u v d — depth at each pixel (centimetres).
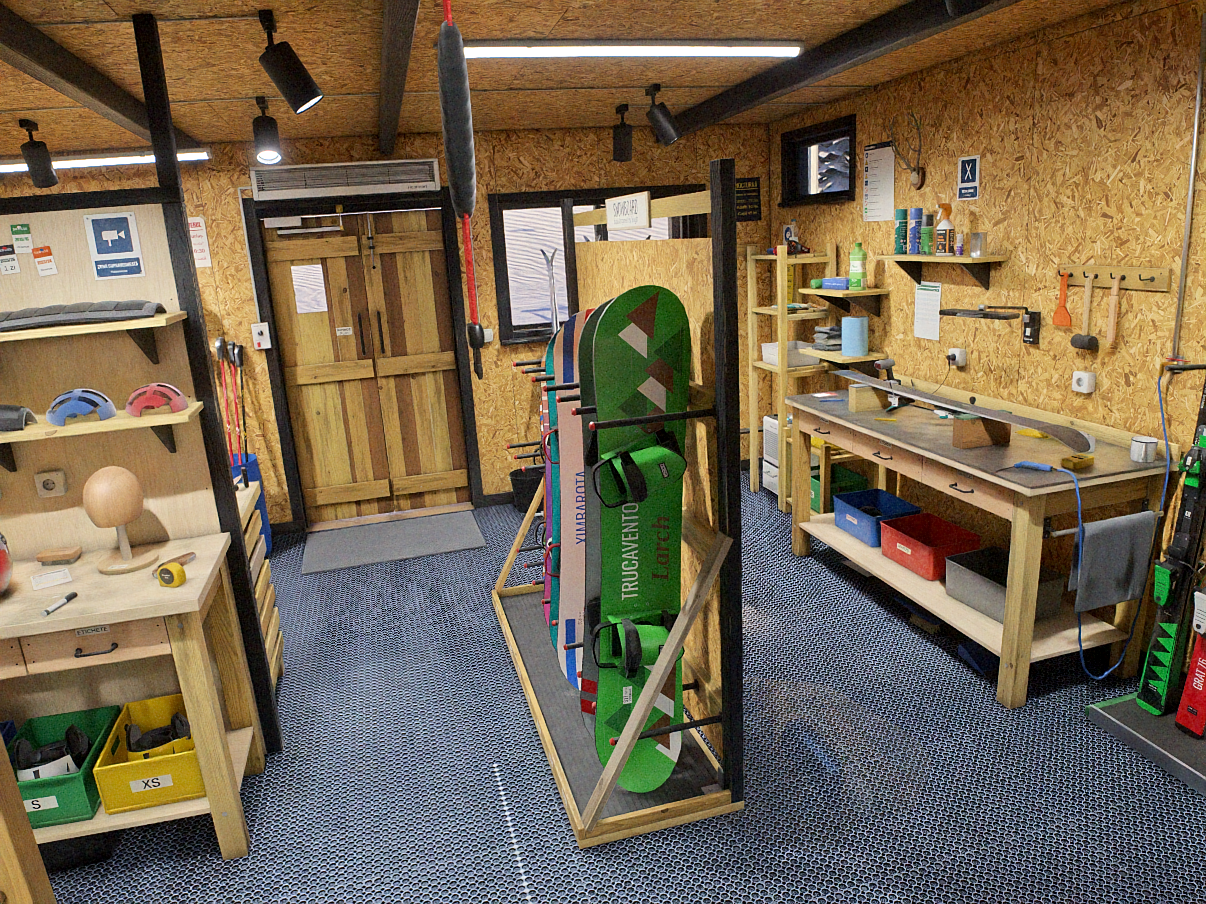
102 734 256.5
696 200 236.3
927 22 275.9
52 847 243.8
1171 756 260.0
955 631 364.4
